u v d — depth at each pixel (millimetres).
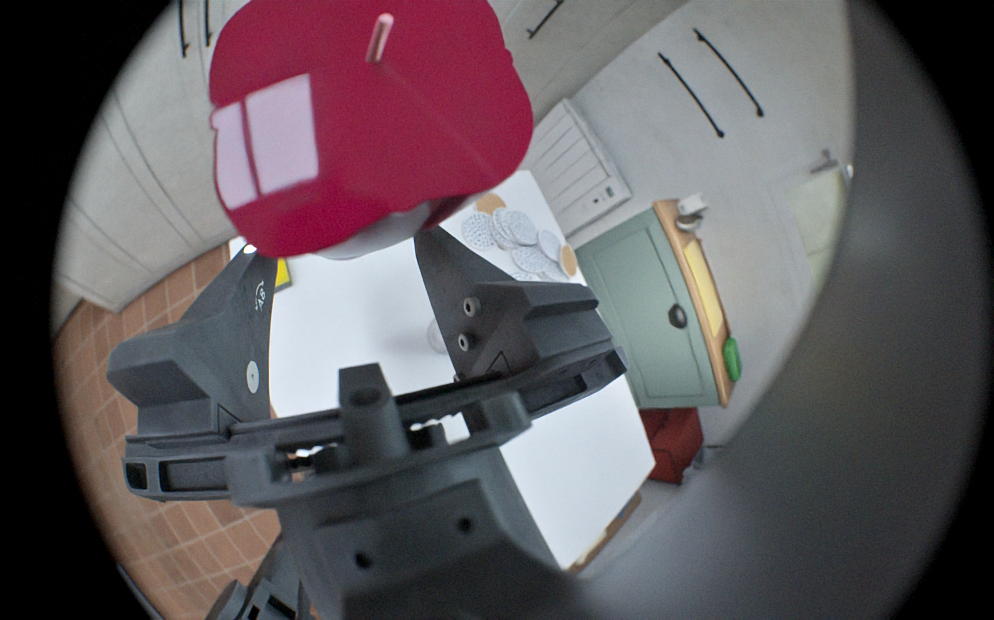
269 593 70
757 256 813
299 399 365
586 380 92
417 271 536
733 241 873
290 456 773
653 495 1188
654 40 669
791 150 533
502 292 73
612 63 863
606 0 486
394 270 510
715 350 851
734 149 709
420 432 55
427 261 104
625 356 98
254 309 58
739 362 889
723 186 813
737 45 448
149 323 402
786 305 770
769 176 650
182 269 557
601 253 1096
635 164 1059
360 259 474
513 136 51
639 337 1107
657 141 931
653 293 982
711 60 567
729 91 596
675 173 943
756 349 930
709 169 826
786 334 798
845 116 279
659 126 889
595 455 696
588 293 77
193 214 451
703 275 887
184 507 327
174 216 361
